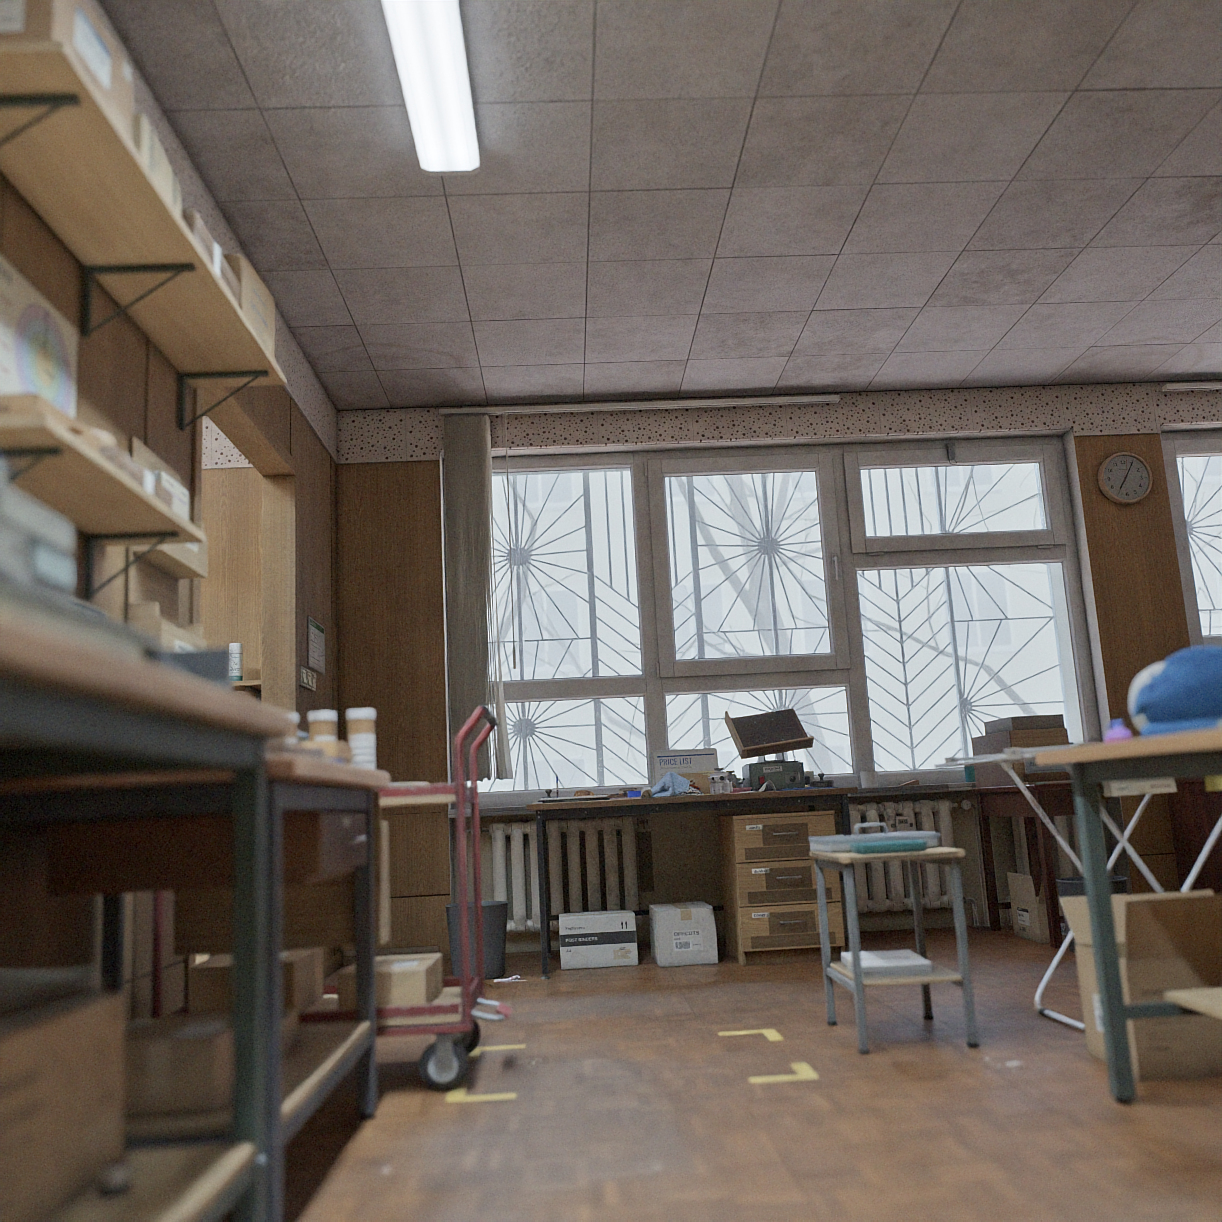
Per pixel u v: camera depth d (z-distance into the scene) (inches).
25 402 78.40
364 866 104.49
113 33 116.49
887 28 123.20
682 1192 77.54
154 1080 71.93
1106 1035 94.57
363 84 127.99
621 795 205.73
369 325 190.43
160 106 129.95
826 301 190.58
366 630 221.63
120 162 90.98
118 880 84.31
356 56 123.23
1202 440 239.92
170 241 103.61
